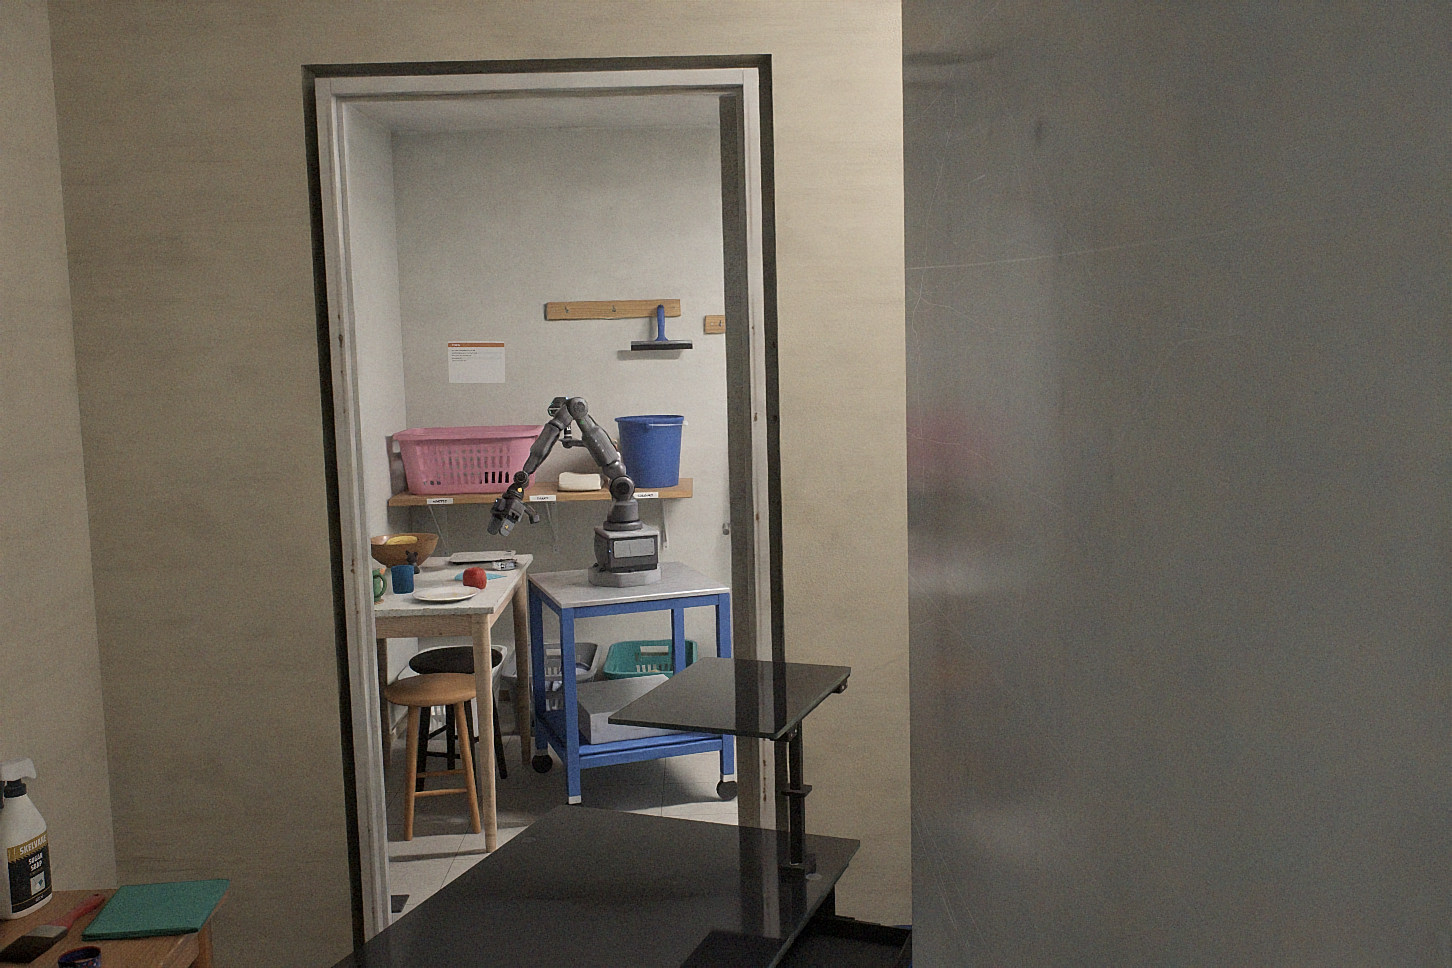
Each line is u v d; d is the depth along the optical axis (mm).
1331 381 114
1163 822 158
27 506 2387
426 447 5394
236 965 2726
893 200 2583
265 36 2527
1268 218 125
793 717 1824
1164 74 150
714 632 5574
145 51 2526
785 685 1989
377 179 5080
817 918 1919
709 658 2164
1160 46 151
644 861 1933
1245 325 131
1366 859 110
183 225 2562
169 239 2565
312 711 2671
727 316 2704
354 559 2629
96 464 2609
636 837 2026
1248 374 130
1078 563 189
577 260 5396
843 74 2555
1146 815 164
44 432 2457
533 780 4574
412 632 3868
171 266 2570
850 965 1824
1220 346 137
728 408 2725
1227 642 137
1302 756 121
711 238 5397
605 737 4247
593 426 4327
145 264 2569
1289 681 124
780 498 2680
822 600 2667
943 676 291
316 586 2644
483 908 1789
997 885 245
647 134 5347
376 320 5002
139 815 2688
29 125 2433
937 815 303
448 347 5422
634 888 1841
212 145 2547
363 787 2680
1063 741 199
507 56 2540
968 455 259
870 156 2573
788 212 2582
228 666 2658
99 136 2541
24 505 2377
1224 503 137
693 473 5500
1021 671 223
